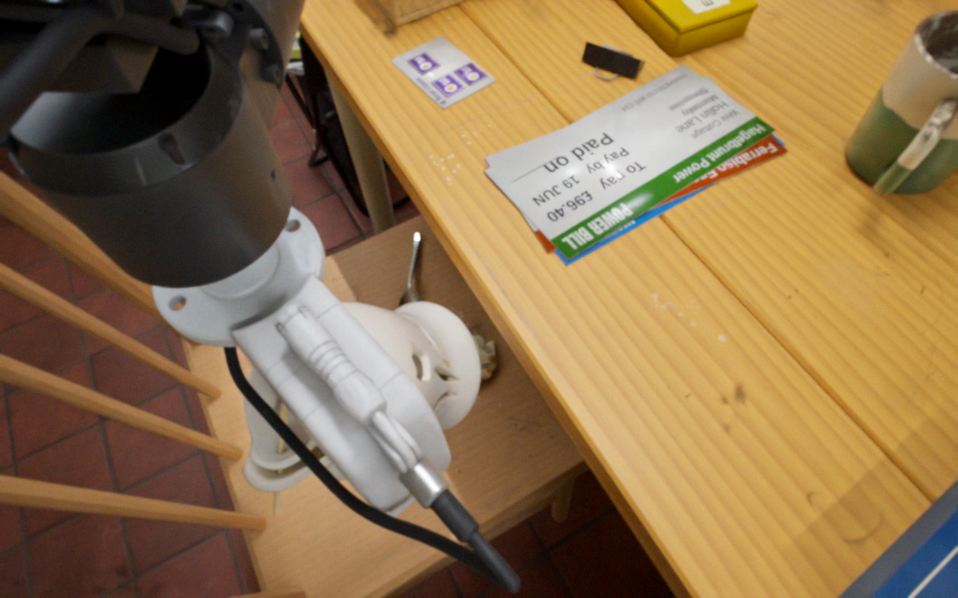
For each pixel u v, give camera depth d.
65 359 1.166
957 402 0.320
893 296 0.358
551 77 0.476
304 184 1.409
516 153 0.425
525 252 0.381
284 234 0.216
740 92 0.463
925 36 0.364
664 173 0.412
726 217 0.394
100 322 0.478
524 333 0.349
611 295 0.362
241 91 0.147
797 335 0.344
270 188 0.165
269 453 0.303
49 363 1.161
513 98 0.463
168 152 0.130
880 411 0.318
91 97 0.134
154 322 1.208
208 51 0.142
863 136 0.395
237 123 0.142
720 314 0.353
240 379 0.219
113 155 0.126
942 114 0.323
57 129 0.129
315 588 0.533
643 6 0.495
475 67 0.482
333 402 0.175
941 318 0.349
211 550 0.968
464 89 0.468
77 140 0.127
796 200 0.401
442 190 0.412
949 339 0.341
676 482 0.300
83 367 1.155
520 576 0.938
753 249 0.379
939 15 0.355
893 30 0.501
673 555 0.282
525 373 0.645
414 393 0.181
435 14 0.526
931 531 0.259
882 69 0.473
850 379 0.329
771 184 0.409
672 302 0.358
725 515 0.291
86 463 1.051
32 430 1.086
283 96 1.588
